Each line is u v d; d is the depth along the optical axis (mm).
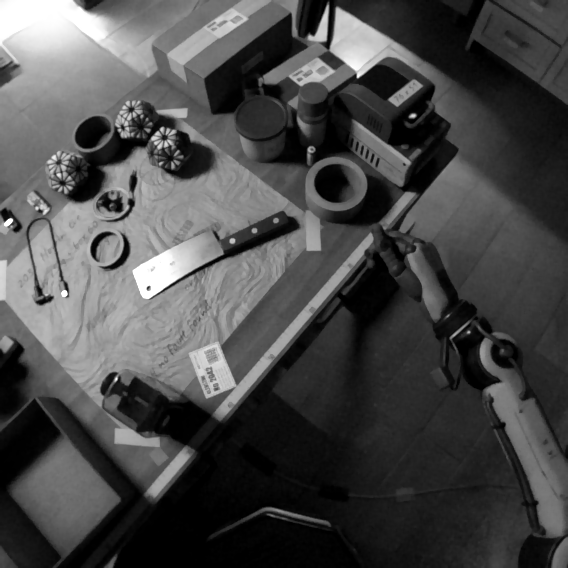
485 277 1728
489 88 2118
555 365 1632
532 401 514
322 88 706
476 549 1331
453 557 1312
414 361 1564
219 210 750
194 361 650
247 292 705
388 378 1528
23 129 1663
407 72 735
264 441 1384
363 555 1281
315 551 1062
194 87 773
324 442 1413
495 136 2004
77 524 523
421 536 1330
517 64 2045
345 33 2117
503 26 1934
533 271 1770
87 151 702
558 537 435
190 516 1245
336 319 1580
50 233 683
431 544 1323
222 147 797
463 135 1975
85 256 680
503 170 1936
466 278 1715
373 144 761
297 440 1402
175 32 759
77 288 658
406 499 1374
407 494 1380
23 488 527
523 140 2023
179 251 706
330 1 1306
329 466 1385
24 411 521
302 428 1420
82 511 531
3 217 663
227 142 803
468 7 2076
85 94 1775
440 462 1439
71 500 533
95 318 646
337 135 817
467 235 1785
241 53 771
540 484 471
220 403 634
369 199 801
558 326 1696
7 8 1908
